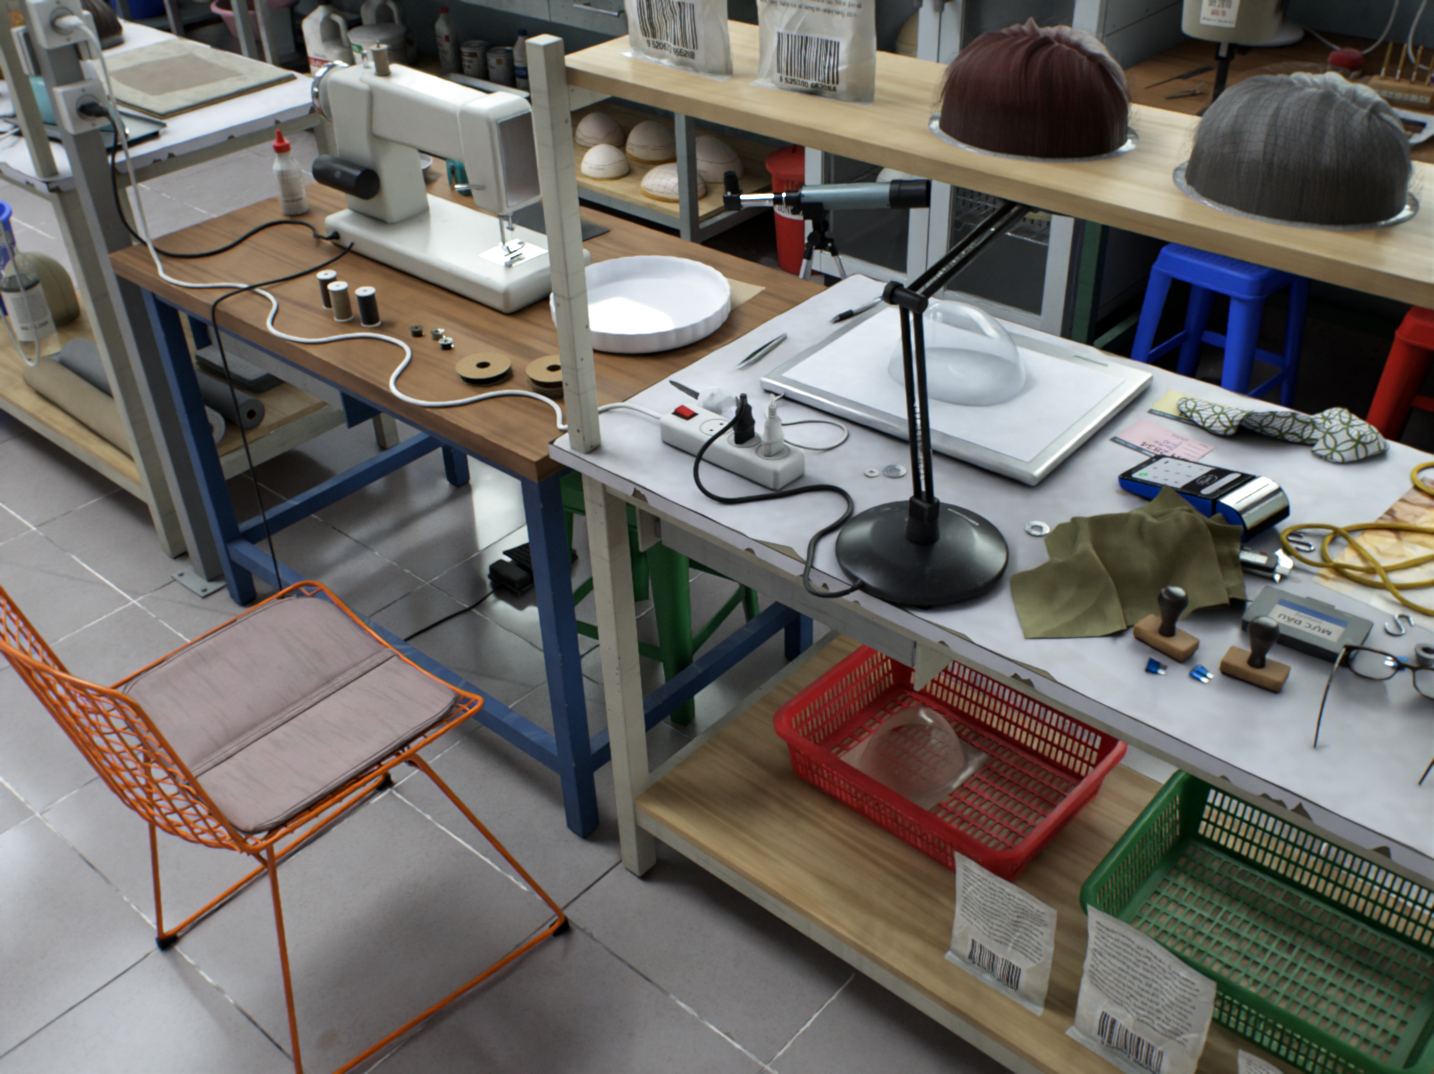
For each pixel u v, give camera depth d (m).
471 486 3.240
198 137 2.697
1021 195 1.232
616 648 1.991
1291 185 1.122
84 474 3.336
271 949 2.175
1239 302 3.030
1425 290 1.040
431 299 2.285
